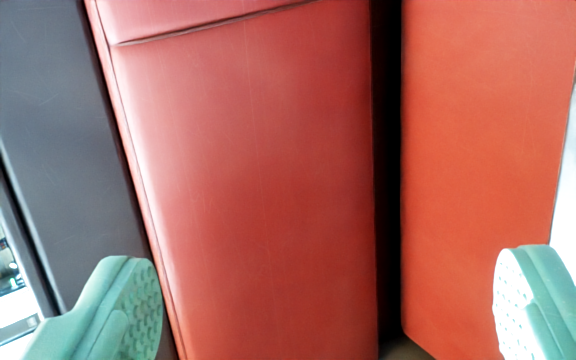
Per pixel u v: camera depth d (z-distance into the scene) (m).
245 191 0.769
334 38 0.760
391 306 1.166
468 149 0.833
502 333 0.135
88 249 0.712
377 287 1.116
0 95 0.592
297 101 0.763
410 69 0.882
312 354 0.983
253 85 0.715
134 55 0.625
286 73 0.736
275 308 0.890
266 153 0.766
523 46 0.698
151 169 0.688
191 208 0.733
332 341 1.001
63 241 0.689
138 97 0.644
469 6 0.746
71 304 0.727
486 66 0.755
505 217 0.820
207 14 0.649
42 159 0.640
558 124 0.694
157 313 0.147
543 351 0.102
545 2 0.655
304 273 0.898
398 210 1.066
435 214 0.946
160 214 0.719
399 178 1.033
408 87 0.900
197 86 0.672
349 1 0.757
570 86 0.663
